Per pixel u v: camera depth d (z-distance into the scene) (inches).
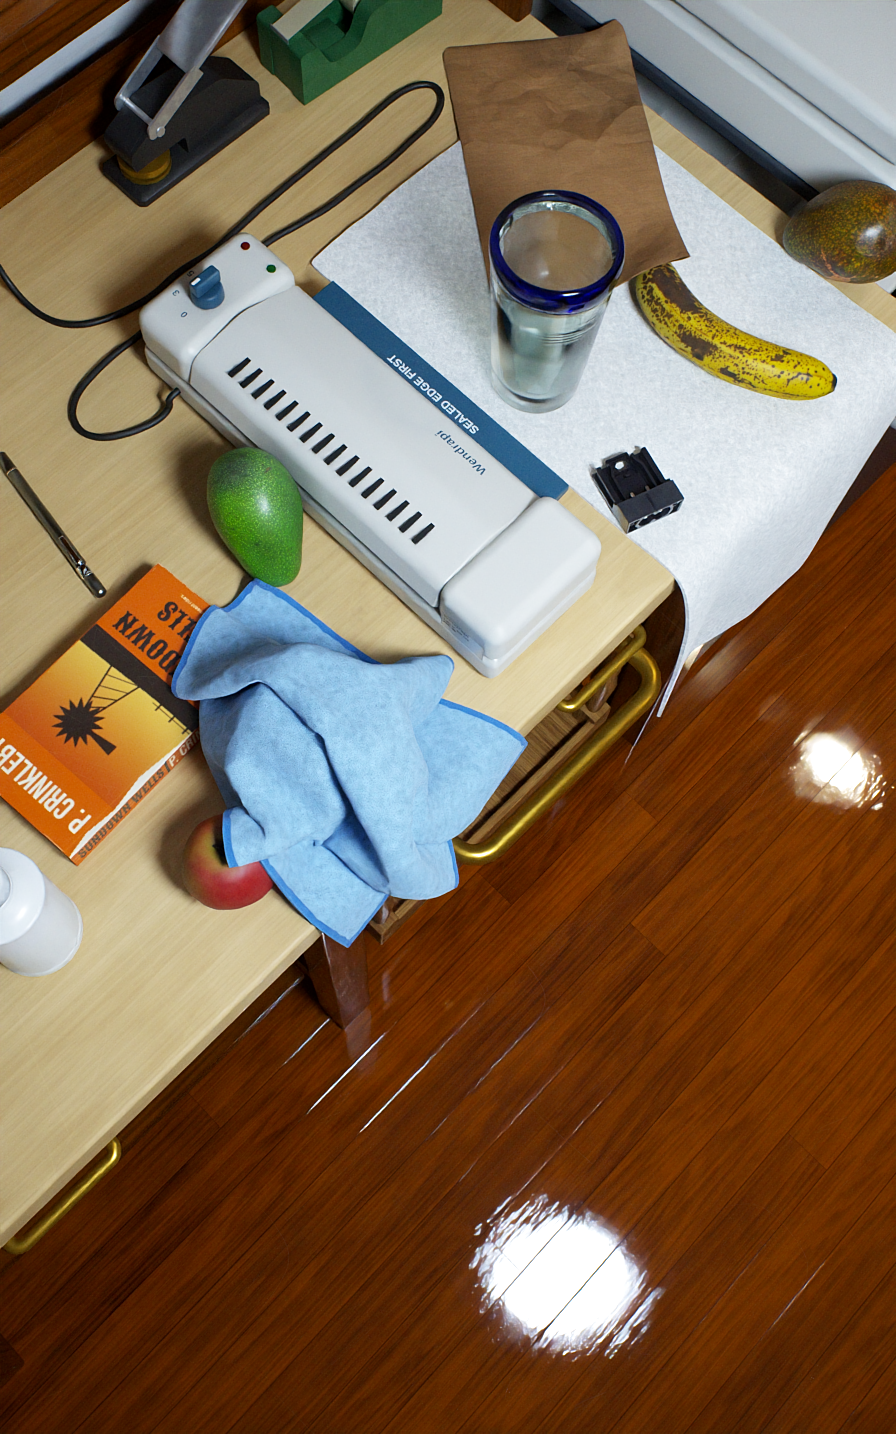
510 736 37.44
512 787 69.36
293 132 44.04
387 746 33.62
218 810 36.54
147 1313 64.96
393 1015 69.92
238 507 36.45
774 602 78.31
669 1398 64.49
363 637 38.33
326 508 37.54
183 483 39.75
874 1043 70.24
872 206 40.07
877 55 40.88
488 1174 67.51
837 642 77.61
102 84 42.15
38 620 38.18
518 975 70.80
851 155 41.83
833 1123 68.86
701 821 73.86
